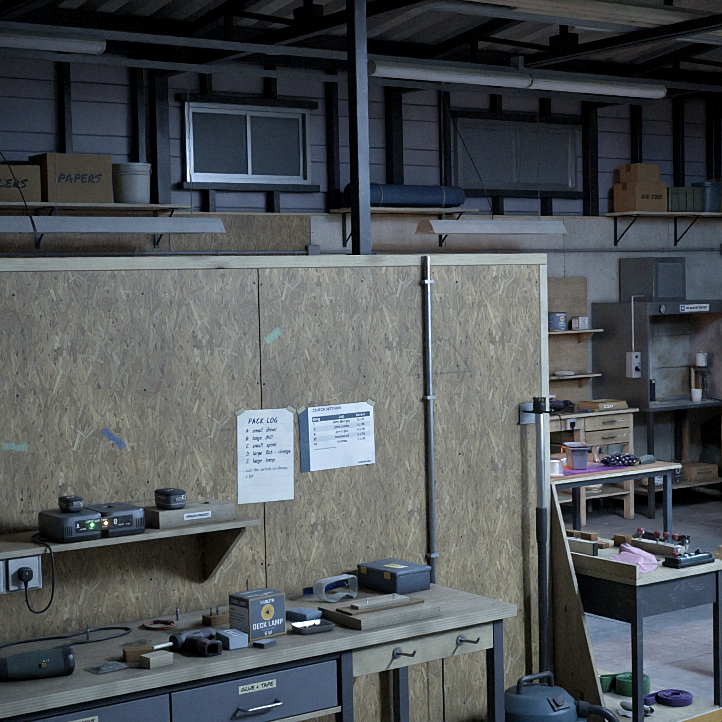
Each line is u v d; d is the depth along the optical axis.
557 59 9.189
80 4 8.837
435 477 5.036
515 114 11.328
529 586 5.304
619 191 11.832
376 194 10.250
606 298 11.937
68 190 8.855
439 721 5.078
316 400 4.741
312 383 4.730
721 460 12.254
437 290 5.018
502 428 5.207
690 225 12.236
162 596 4.435
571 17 8.113
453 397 5.072
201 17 8.990
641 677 5.141
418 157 10.899
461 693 5.132
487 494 5.175
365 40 4.841
